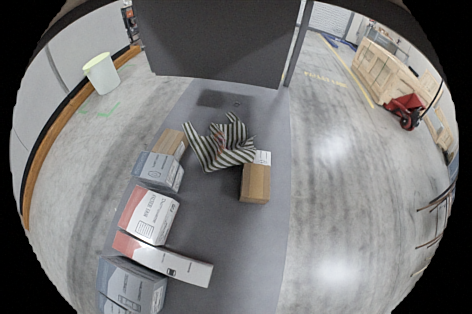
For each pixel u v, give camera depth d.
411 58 2.009
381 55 1.107
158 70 0.528
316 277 0.516
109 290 0.229
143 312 0.217
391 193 0.739
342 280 0.487
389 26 0.096
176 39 0.410
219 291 0.361
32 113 0.502
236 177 0.583
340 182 0.792
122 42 1.445
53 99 0.755
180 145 0.581
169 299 0.328
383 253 0.523
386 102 1.240
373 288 0.407
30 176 0.522
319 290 0.476
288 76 0.890
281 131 0.725
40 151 0.676
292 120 1.054
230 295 0.355
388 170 0.844
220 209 0.512
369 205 0.704
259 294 0.357
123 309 0.214
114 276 0.261
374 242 0.575
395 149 0.970
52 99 0.741
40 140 0.692
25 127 0.425
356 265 0.520
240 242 0.453
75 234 0.517
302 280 0.514
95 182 0.716
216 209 0.511
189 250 0.429
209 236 0.459
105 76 1.088
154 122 0.992
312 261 0.562
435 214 0.533
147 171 0.440
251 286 0.373
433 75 1.159
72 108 1.032
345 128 1.051
